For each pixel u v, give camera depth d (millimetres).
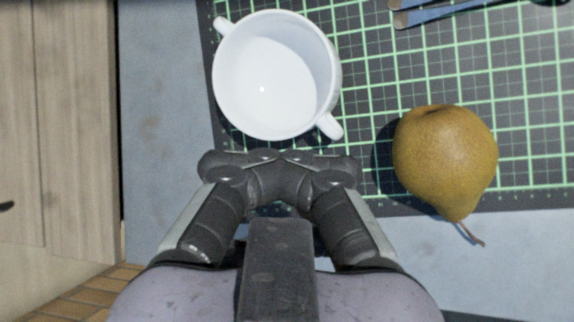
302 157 182
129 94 464
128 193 481
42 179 497
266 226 94
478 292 386
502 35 353
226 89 376
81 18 455
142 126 465
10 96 496
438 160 308
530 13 345
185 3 433
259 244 89
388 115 387
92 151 472
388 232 403
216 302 99
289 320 71
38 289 943
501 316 383
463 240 384
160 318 99
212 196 151
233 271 110
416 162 317
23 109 493
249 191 166
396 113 385
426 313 106
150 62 452
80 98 468
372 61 385
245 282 79
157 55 449
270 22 364
